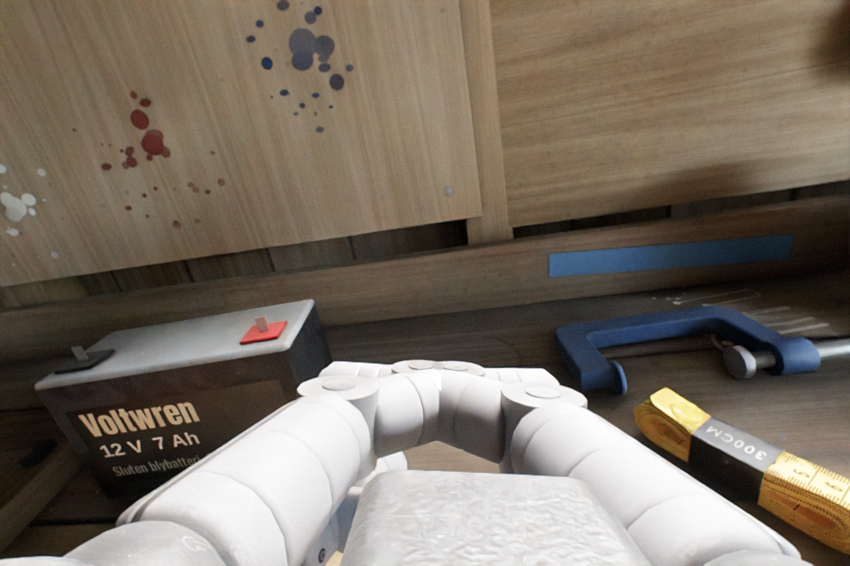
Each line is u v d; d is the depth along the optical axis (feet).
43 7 1.126
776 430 0.712
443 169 1.206
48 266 1.474
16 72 1.204
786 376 0.829
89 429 0.753
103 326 1.530
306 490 0.204
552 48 1.095
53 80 1.204
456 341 1.190
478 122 1.187
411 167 1.213
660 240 1.208
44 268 1.479
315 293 1.389
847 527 0.505
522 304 1.341
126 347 0.804
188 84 1.174
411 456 0.801
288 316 0.810
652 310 1.163
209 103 1.190
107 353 0.776
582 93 1.132
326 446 0.239
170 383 0.717
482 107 1.170
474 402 0.335
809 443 0.677
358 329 1.377
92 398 0.726
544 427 0.268
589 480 0.207
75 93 1.214
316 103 1.163
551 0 1.052
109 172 1.306
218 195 1.304
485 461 0.758
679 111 1.128
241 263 1.626
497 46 1.105
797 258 1.193
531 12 1.066
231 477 0.184
